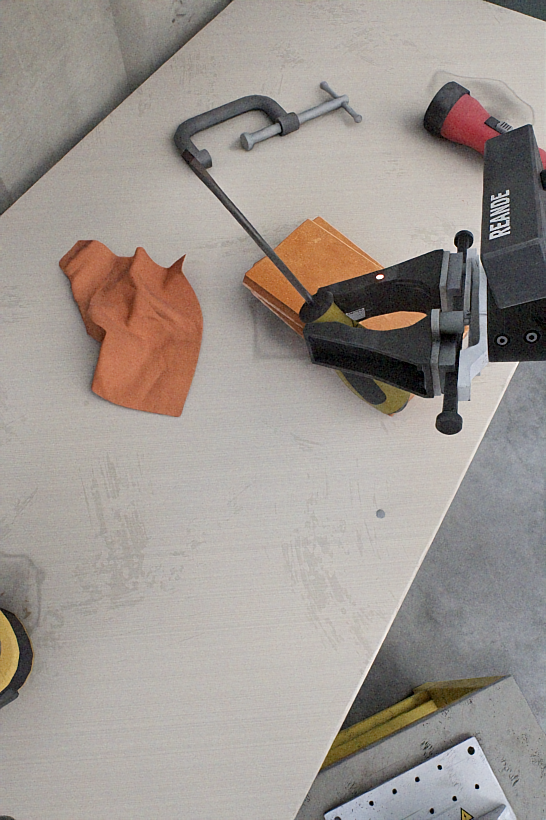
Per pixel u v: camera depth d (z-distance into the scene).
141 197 0.683
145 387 0.572
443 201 0.681
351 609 0.485
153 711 0.451
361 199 0.682
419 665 1.178
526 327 0.313
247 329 0.603
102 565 0.500
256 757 0.438
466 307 0.321
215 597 0.489
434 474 0.536
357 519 0.518
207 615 0.482
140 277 0.598
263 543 0.508
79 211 0.673
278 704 0.454
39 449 0.545
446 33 0.822
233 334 0.601
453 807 0.666
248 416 0.561
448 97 0.677
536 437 1.396
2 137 0.687
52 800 0.425
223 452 0.545
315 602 0.487
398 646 1.194
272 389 0.573
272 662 0.467
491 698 0.725
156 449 0.546
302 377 0.579
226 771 0.434
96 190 0.687
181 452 0.545
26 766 0.434
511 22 0.835
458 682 0.911
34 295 0.622
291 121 0.713
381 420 0.559
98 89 0.784
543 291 0.256
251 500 0.525
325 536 0.511
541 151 0.658
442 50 0.805
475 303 0.330
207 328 0.604
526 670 1.174
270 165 0.706
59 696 0.455
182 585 0.493
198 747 0.441
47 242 0.653
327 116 0.744
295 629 0.478
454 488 0.530
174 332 0.600
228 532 0.512
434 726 0.712
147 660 0.467
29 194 0.685
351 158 0.711
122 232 0.659
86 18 0.709
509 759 0.696
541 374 1.470
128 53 0.834
